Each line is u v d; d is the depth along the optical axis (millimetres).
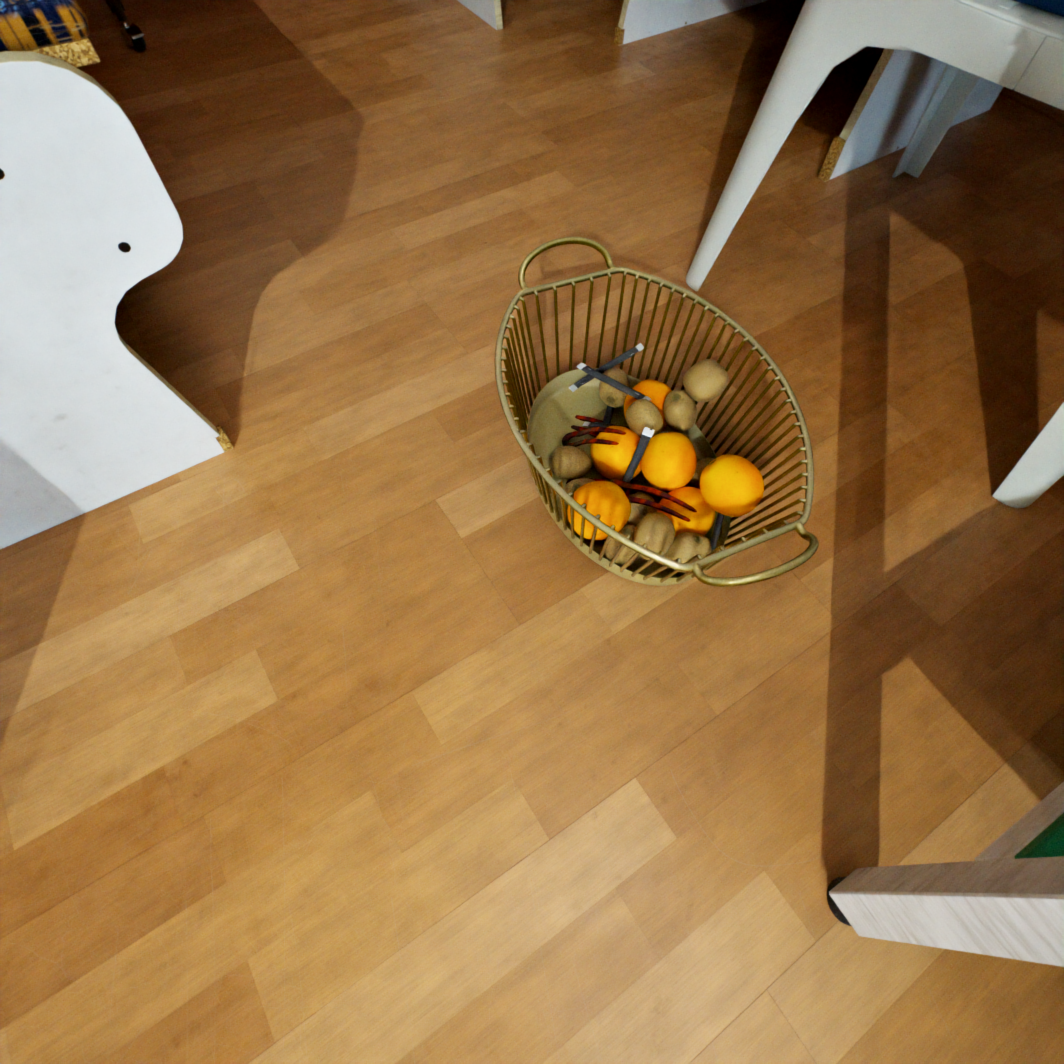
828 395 867
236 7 1461
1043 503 780
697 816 587
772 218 1079
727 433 828
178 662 654
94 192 518
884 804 595
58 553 718
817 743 624
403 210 1069
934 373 894
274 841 570
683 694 647
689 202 1098
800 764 613
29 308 554
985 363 906
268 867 559
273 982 516
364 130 1200
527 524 750
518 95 1281
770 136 769
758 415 695
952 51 589
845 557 734
